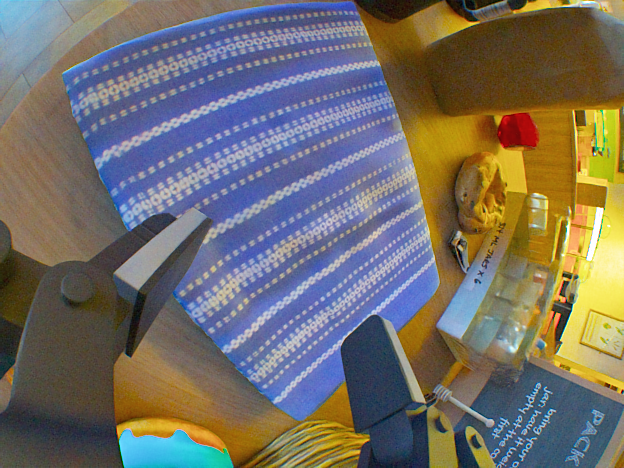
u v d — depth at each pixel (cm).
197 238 5.3
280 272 11.9
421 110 16.4
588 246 195.4
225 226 10.1
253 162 10.2
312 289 13.2
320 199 12.3
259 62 9.1
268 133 10.2
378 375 6.4
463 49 12.3
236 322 10.6
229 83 8.9
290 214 11.6
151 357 10.2
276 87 9.9
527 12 7.0
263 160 10.4
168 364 10.7
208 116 8.8
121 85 6.2
